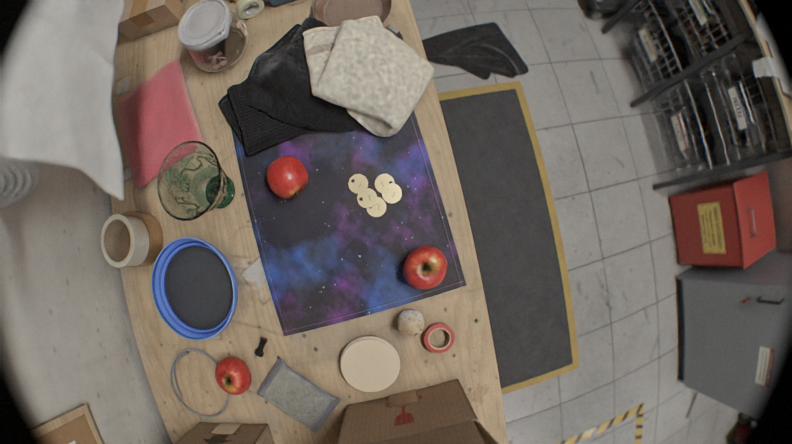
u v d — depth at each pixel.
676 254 1.507
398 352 0.624
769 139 0.891
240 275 0.632
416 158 0.642
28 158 0.177
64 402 0.366
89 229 0.569
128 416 0.522
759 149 1.092
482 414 0.616
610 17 1.589
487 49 1.556
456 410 0.495
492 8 1.584
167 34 0.665
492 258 1.504
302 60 0.586
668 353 1.474
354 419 0.545
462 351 0.624
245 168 0.642
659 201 1.524
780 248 1.011
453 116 1.541
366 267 0.631
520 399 1.469
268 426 0.608
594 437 1.449
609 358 1.477
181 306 0.624
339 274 0.630
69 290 0.473
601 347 1.481
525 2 1.588
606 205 1.523
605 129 1.546
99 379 0.482
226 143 0.648
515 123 1.540
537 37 1.575
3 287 0.304
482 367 0.622
